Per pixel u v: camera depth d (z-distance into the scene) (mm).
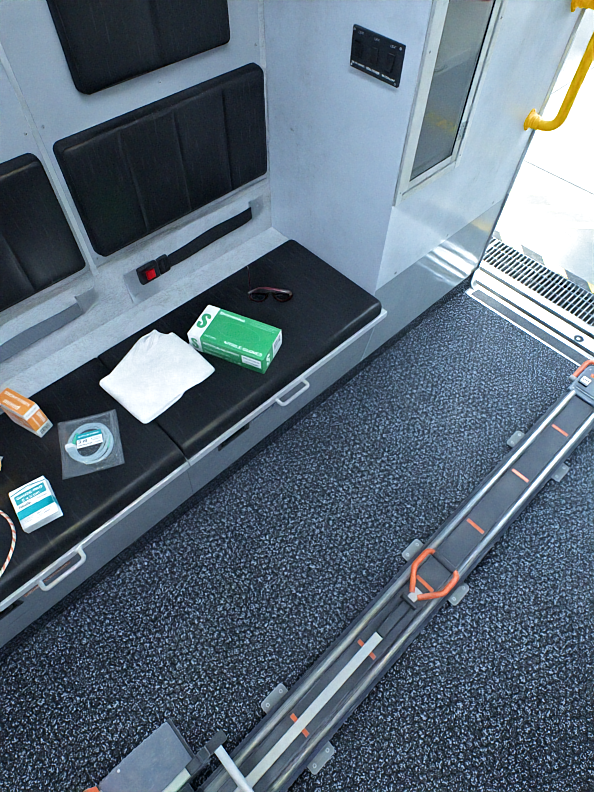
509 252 2422
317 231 1671
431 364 2031
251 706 1368
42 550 1139
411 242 1586
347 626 1483
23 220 1157
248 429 1558
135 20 1067
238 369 1425
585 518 1676
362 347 1818
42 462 1256
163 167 1330
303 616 1497
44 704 1366
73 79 1079
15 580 1114
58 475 1236
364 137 1294
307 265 1671
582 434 1728
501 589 1546
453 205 1633
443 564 1412
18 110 1048
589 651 1452
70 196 1243
